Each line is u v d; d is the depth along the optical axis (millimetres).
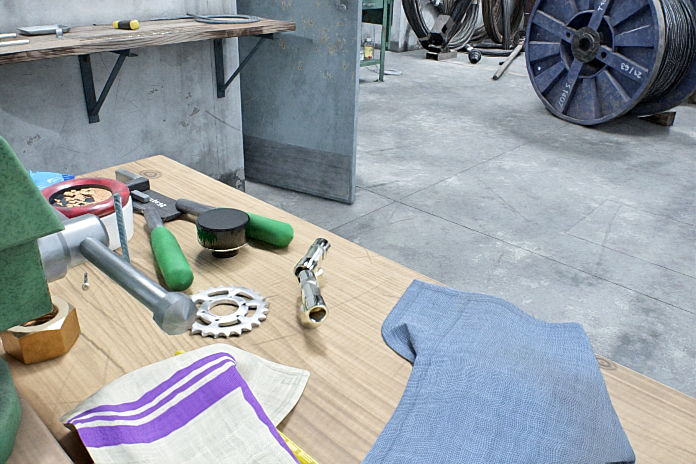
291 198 2804
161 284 488
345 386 382
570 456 304
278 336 429
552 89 4410
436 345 398
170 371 331
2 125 1922
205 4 2351
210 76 2486
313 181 2789
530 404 333
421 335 414
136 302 463
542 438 316
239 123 2690
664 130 4163
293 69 2599
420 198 2852
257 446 302
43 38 1732
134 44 1755
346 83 2500
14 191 243
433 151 3525
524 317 455
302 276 445
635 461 329
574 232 2557
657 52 3553
